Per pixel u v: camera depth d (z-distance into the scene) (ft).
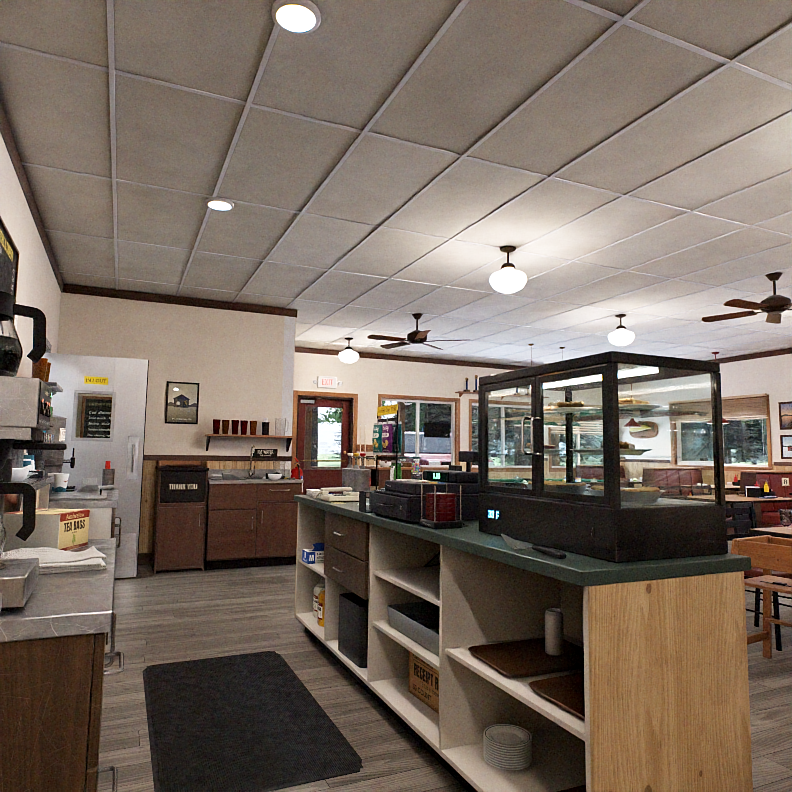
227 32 8.143
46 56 8.664
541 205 13.650
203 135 10.817
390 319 25.546
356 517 10.059
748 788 5.752
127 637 12.843
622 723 5.205
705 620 5.706
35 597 3.984
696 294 20.945
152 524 21.190
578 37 8.145
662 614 5.493
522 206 13.720
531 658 7.125
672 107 9.747
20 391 3.748
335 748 8.138
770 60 8.561
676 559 5.803
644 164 11.665
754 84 9.117
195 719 8.946
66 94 9.622
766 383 31.790
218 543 20.098
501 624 7.831
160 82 9.240
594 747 5.064
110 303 21.230
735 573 5.923
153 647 12.218
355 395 33.553
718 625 5.770
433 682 8.500
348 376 33.534
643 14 7.704
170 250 17.089
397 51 8.480
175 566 19.680
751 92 9.318
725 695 5.731
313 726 8.784
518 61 8.660
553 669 6.621
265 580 18.685
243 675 10.721
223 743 8.223
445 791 7.160
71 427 18.239
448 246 16.439
